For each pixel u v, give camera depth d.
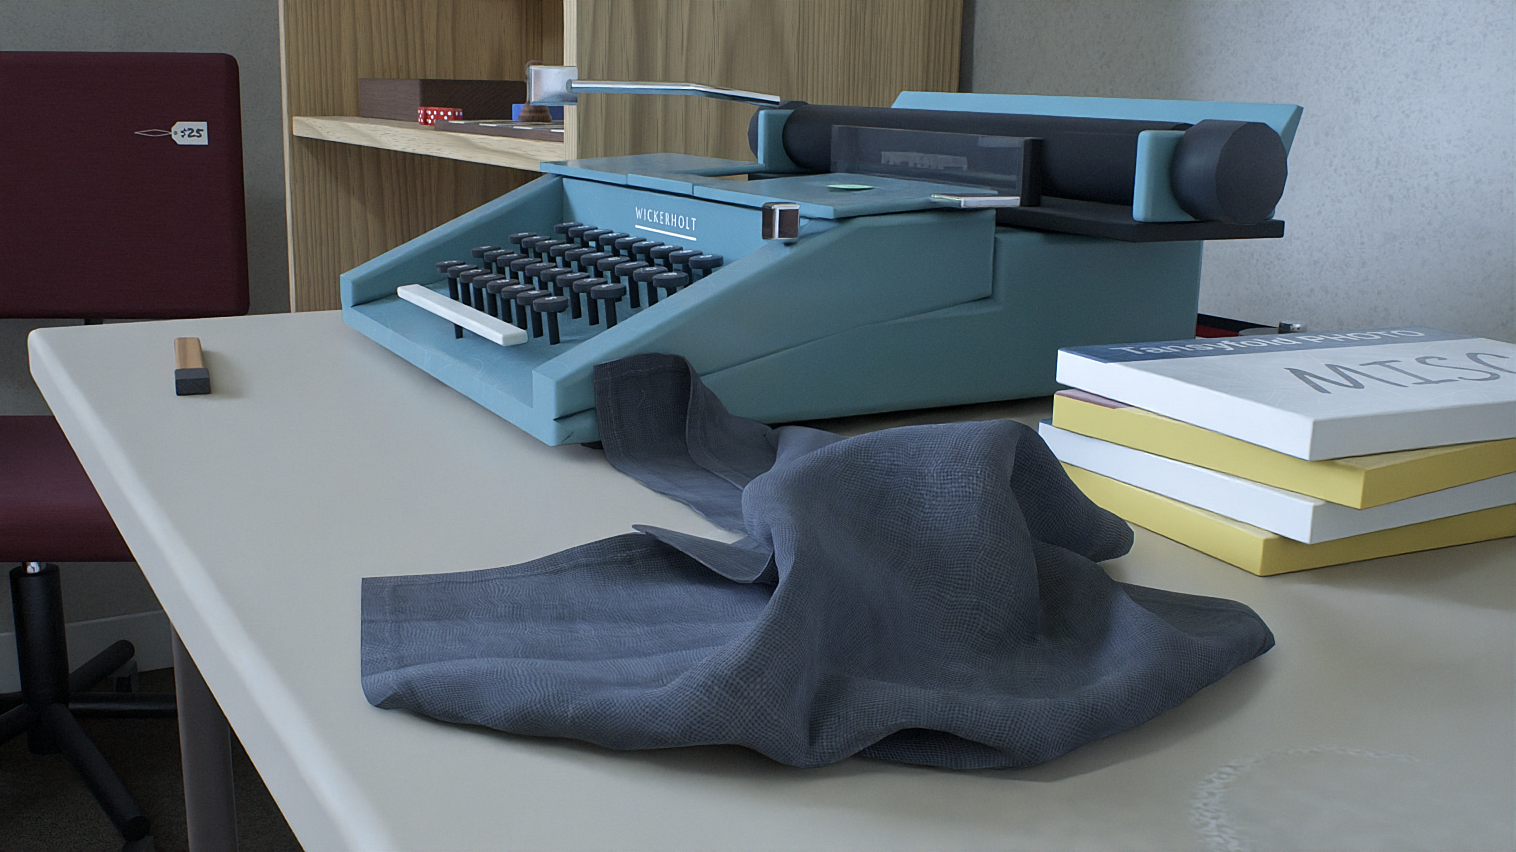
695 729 0.282
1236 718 0.319
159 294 1.903
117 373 0.656
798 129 0.780
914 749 0.294
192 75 1.846
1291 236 0.853
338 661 0.338
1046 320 0.606
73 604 2.144
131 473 0.495
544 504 0.469
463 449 0.536
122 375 0.652
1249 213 0.539
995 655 0.339
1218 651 0.321
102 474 0.533
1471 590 0.405
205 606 0.378
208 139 1.866
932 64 1.057
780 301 0.544
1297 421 0.397
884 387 0.574
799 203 0.571
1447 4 0.752
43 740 1.752
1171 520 0.445
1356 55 0.803
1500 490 0.443
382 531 0.437
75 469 1.625
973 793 0.282
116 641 2.176
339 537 0.430
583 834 0.263
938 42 1.056
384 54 1.585
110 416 0.574
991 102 0.753
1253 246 0.878
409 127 1.243
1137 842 0.265
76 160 1.854
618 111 0.940
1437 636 0.370
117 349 0.714
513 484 0.491
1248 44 0.865
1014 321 0.598
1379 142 0.796
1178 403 0.440
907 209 0.565
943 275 0.577
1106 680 0.305
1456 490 0.431
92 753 1.665
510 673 0.313
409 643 0.346
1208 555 0.432
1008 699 0.291
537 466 0.515
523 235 0.741
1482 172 0.746
